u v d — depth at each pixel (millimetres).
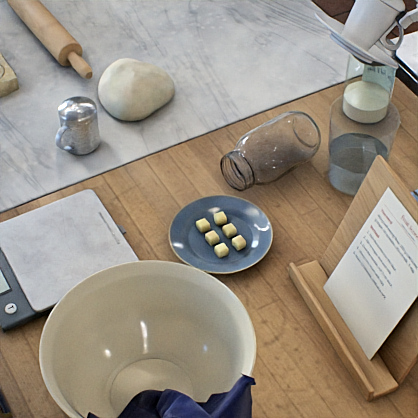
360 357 1317
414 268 1241
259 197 1555
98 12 1927
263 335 1361
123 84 1666
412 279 1244
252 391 1294
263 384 1302
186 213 1507
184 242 1470
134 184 1575
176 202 1546
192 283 1278
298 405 1278
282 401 1282
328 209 1537
